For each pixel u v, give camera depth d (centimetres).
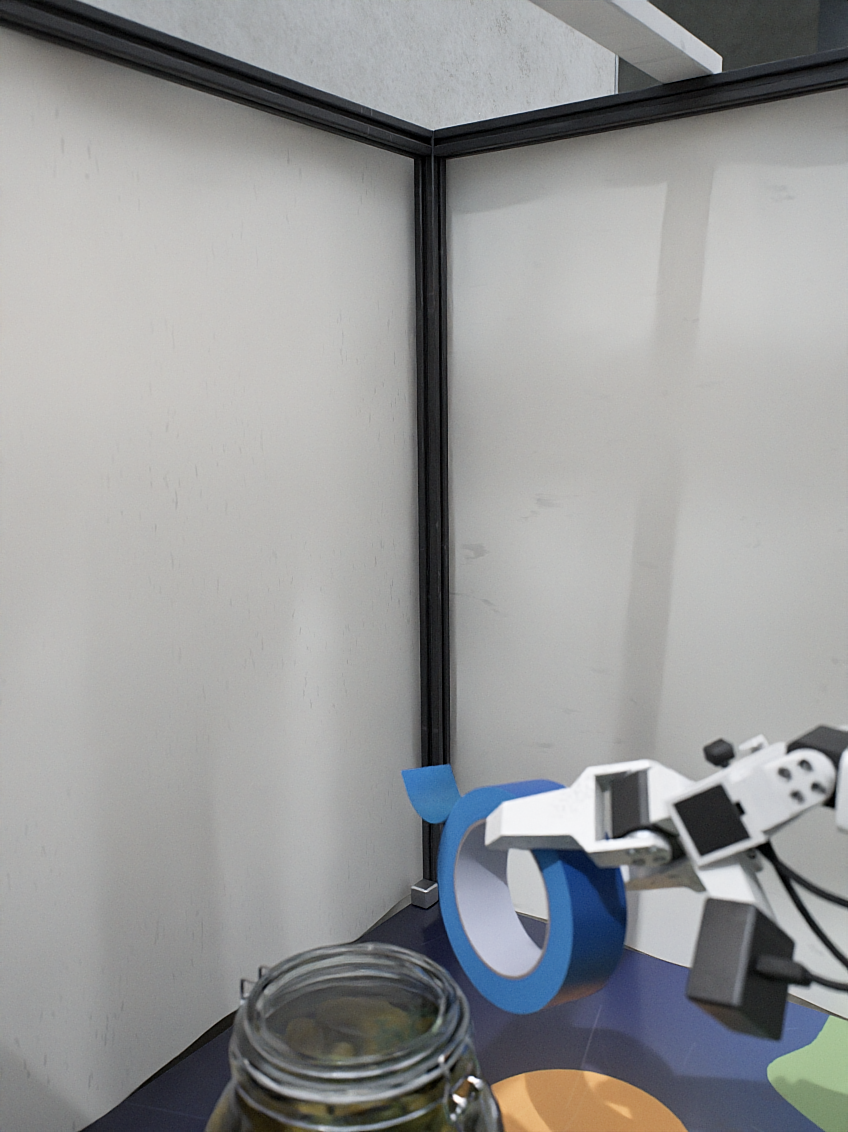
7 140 56.8
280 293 75.2
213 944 75.8
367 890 89.4
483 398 88.2
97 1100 66.8
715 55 71.2
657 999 79.2
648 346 79.0
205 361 70.4
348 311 81.1
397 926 90.3
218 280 70.7
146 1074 70.6
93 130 61.3
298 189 75.5
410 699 93.5
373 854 89.9
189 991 73.8
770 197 72.3
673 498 79.1
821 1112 66.9
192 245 68.6
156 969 70.7
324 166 77.4
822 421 72.7
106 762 65.3
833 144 69.9
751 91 69.6
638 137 77.3
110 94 62.2
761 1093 68.6
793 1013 77.4
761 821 42.3
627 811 47.2
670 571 80.0
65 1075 64.8
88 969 65.3
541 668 87.9
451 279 88.5
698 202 75.0
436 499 89.0
